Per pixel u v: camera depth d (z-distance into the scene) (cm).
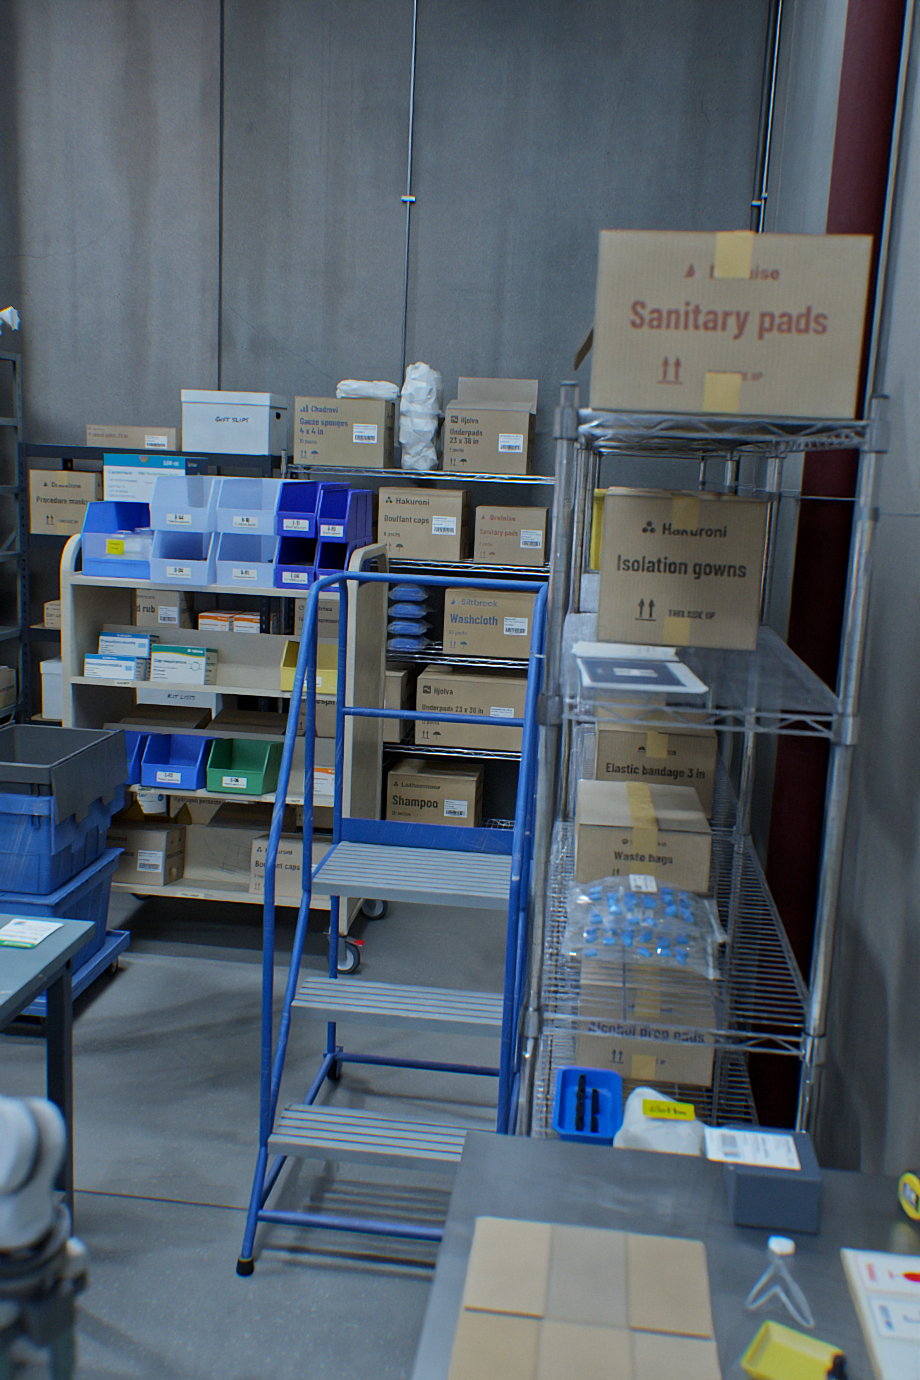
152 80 572.6
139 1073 373.7
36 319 598.0
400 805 562.0
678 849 243.5
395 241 572.0
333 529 421.1
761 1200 159.1
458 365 578.2
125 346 595.2
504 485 585.2
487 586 338.5
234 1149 335.5
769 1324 139.2
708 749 293.9
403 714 347.4
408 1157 290.3
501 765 608.7
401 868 335.3
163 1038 396.4
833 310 167.9
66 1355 95.0
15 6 574.2
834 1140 268.1
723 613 234.8
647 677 196.2
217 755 451.0
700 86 545.4
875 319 282.1
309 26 560.4
